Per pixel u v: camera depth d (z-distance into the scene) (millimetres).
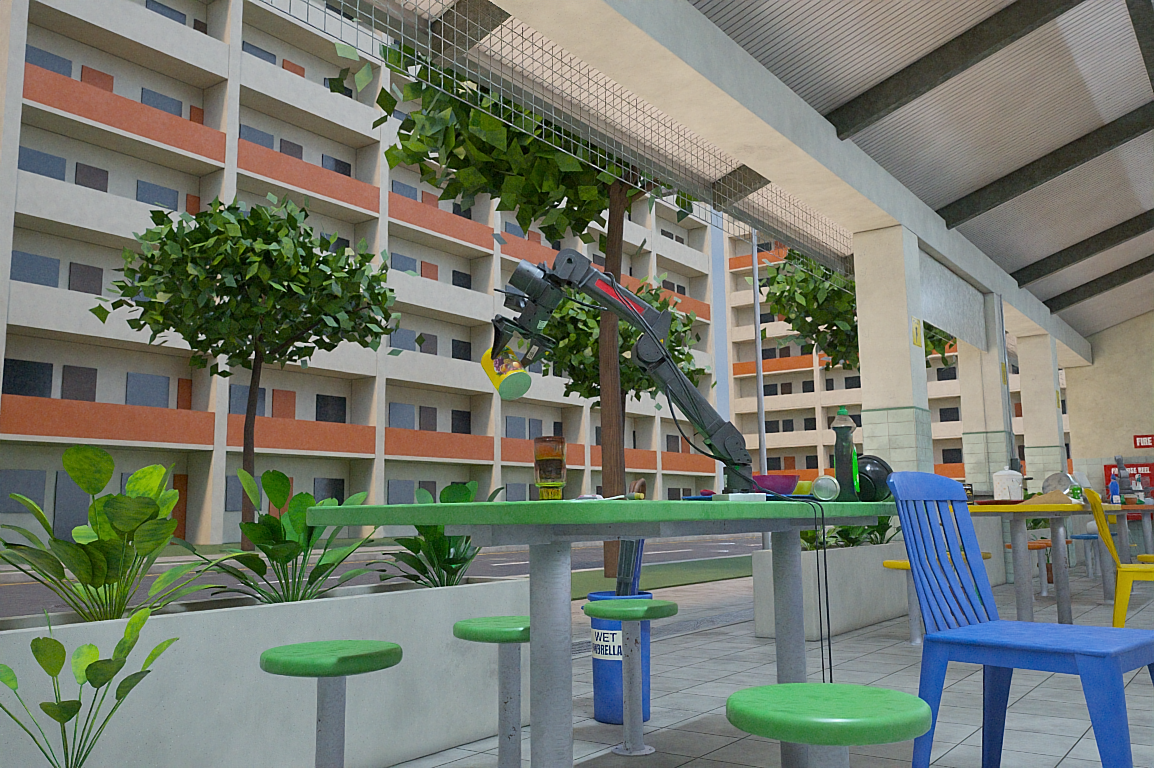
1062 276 11818
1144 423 14721
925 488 2575
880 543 7026
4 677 1909
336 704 2066
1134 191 9704
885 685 4081
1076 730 3223
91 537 2516
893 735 1323
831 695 1504
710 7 5199
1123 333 15015
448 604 3113
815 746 1434
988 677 2538
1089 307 13623
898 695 1485
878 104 6388
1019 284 11043
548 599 1804
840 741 1313
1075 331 14146
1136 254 11803
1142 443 14703
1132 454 14768
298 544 2700
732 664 4690
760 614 5685
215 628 2434
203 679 2395
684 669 4558
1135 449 14752
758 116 5492
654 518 1559
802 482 2946
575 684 4195
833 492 2340
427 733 2987
